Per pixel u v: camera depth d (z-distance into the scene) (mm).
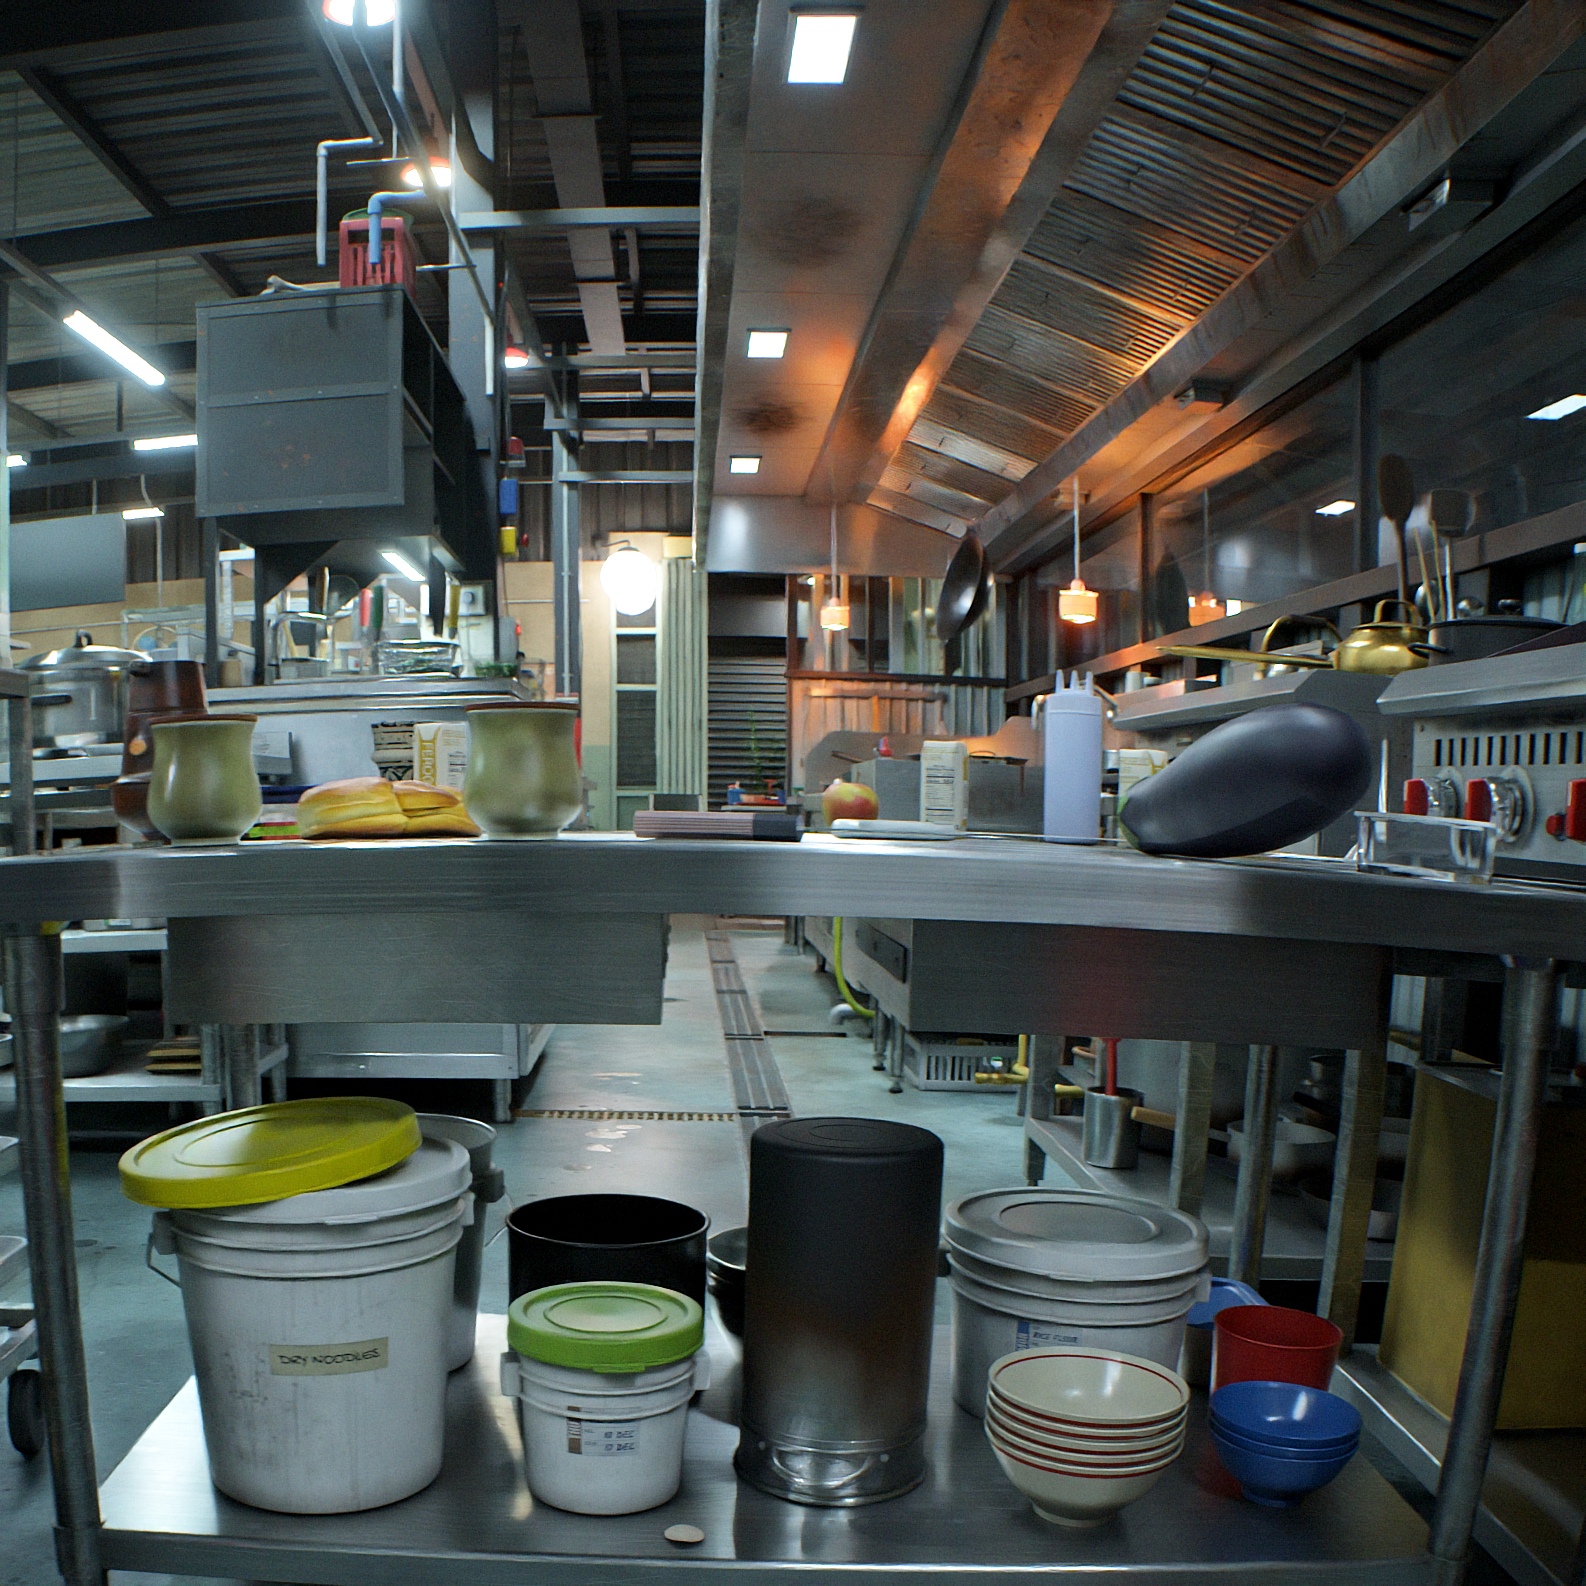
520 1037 3609
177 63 4628
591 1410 1260
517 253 6815
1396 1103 2536
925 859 1022
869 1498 1303
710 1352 1679
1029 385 4826
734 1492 1336
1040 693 7207
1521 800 1212
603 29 4334
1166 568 7743
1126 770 1487
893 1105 3899
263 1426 1275
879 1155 1229
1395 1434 1455
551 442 8127
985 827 3783
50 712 3583
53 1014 1160
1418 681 1352
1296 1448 1210
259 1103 1766
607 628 11236
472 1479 1369
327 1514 1301
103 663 3603
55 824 8732
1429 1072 1487
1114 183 3143
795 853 1031
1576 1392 1394
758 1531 1262
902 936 1313
